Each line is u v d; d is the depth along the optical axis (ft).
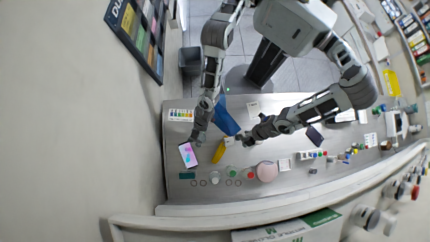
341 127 3.003
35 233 0.313
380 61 3.708
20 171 0.357
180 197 2.820
